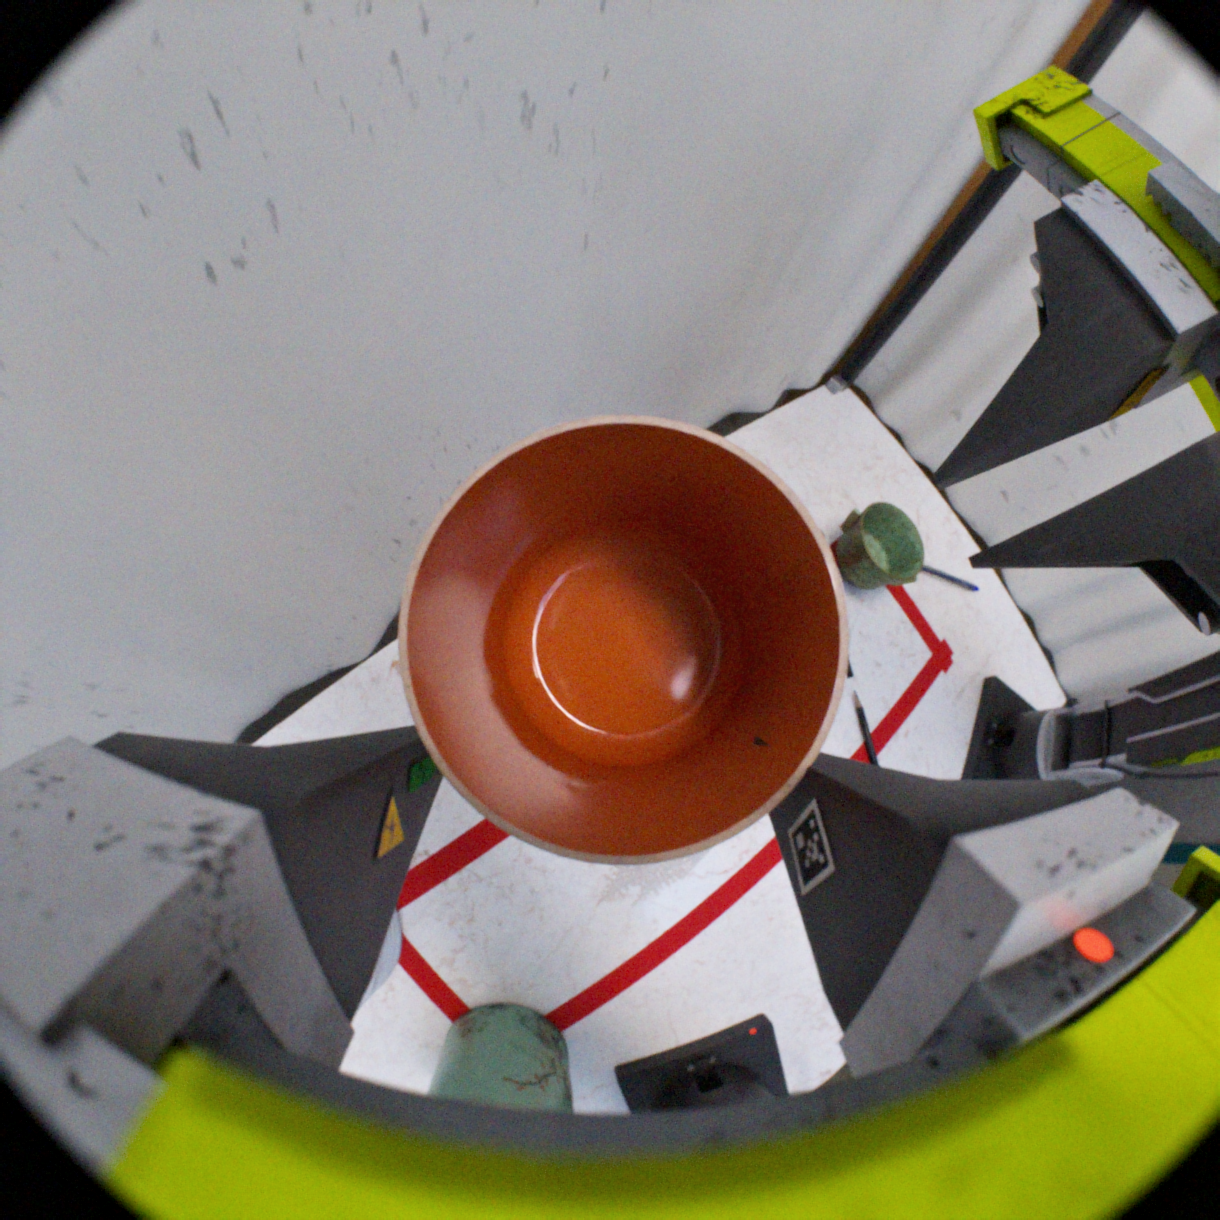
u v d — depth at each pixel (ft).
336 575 0.769
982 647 1.431
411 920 0.891
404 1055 0.749
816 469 1.510
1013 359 1.056
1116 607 1.129
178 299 0.222
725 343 0.939
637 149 0.402
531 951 0.921
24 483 0.173
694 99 0.355
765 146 0.445
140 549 0.342
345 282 0.323
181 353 0.265
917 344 1.369
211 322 0.263
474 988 0.860
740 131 0.419
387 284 0.370
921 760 1.250
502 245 0.425
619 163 0.400
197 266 0.209
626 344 0.800
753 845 1.095
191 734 0.741
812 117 0.403
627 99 0.312
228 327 0.279
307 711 0.997
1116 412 0.198
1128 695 0.759
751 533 0.330
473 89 0.234
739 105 0.376
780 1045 0.907
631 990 0.923
